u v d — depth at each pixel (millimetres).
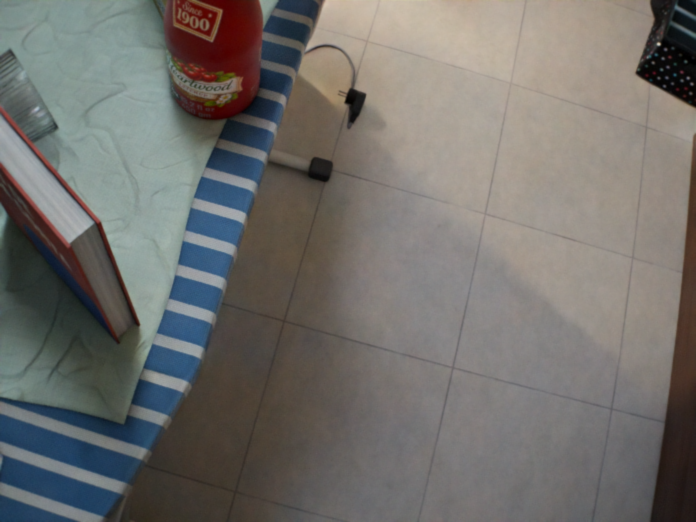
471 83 1833
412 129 1771
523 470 1546
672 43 1753
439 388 1582
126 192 699
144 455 630
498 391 1595
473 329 1632
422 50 1847
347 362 1577
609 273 1714
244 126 736
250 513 1456
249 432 1507
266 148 733
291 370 1558
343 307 1614
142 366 649
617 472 1567
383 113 1776
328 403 1545
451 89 1820
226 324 1572
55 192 470
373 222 1684
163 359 655
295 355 1569
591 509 1535
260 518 1455
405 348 1601
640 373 1645
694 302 1614
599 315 1678
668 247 1755
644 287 1714
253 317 1584
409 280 1651
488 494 1522
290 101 1757
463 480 1526
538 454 1561
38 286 660
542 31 1913
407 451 1532
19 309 651
